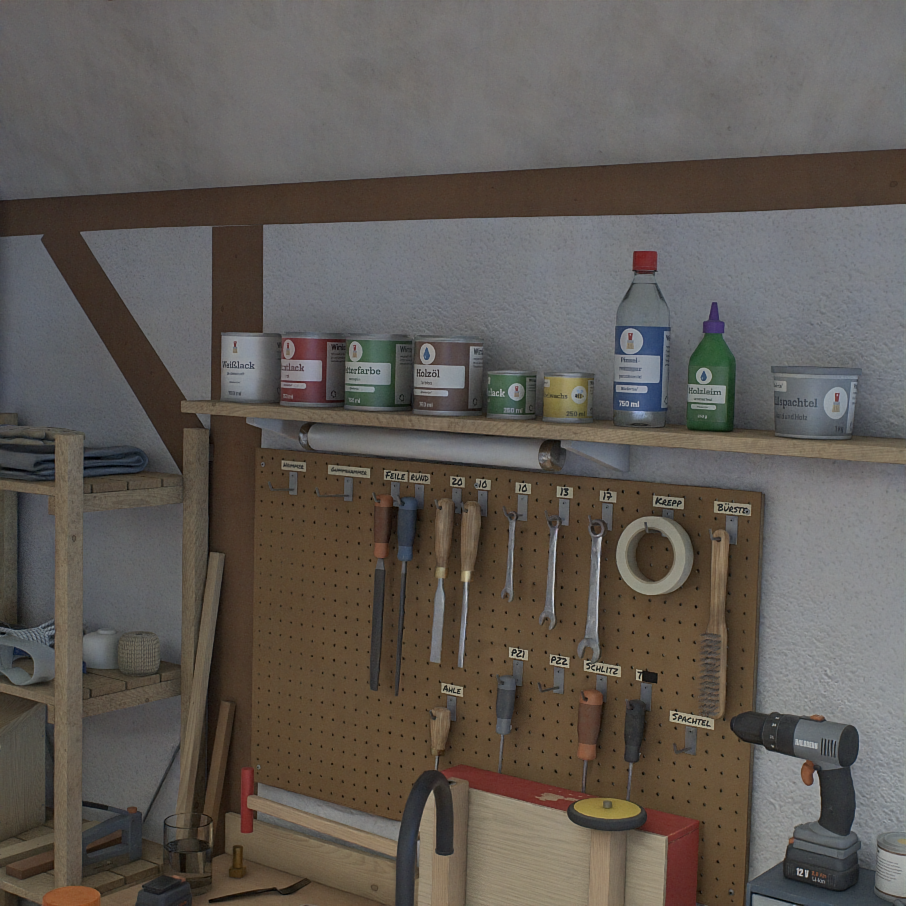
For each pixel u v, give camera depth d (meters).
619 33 1.994
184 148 2.660
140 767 2.928
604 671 2.246
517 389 2.197
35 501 3.086
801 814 2.090
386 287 2.497
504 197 2.343
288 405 2.434
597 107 2.133
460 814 2.197
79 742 2.547
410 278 2.466
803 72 1.919
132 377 2.886
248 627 2.727
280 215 2.632
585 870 2.094
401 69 2.239
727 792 2.132
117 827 2.736
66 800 2.534
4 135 2.880
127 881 2.701
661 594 2.182
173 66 2.467
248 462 2.708
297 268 2.616
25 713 2.878
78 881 2.565
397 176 2.470
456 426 2.185
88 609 3.000
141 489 2.667
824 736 1.916
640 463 2.220
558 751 2.303
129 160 2.770
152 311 2.846
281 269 2.639
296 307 2.622
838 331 2.025
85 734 3.024
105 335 2.928
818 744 1.919
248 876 2.632
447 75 2.208
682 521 2.156
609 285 2.238
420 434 2.337
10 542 3.088
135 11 2.385
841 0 1.798
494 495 2.354
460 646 2.348
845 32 1.837
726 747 2.129
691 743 2.162
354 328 2.544
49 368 3.039
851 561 2.029
